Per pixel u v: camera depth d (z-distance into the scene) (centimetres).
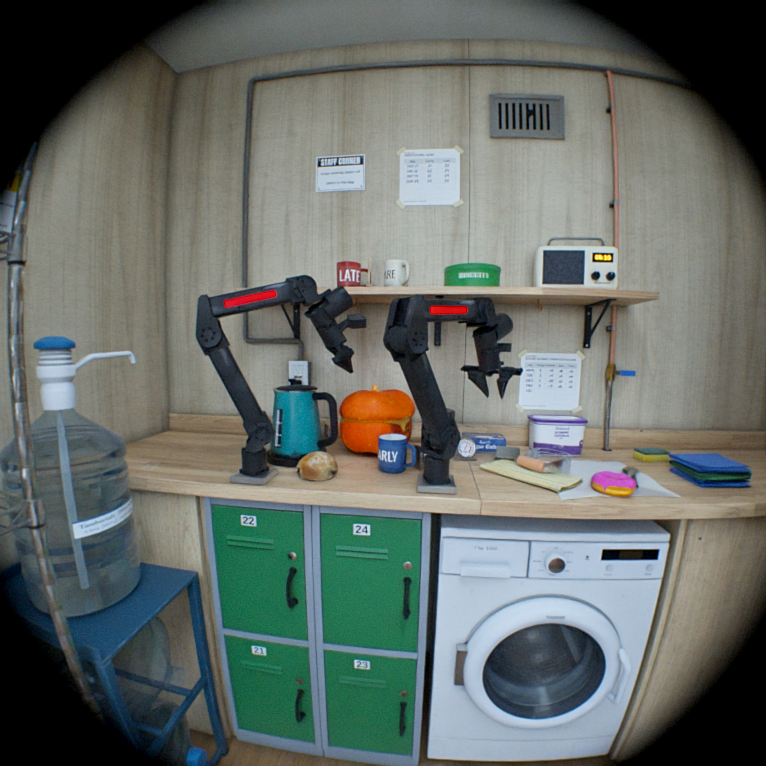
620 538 86.9
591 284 115.4
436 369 136.1
